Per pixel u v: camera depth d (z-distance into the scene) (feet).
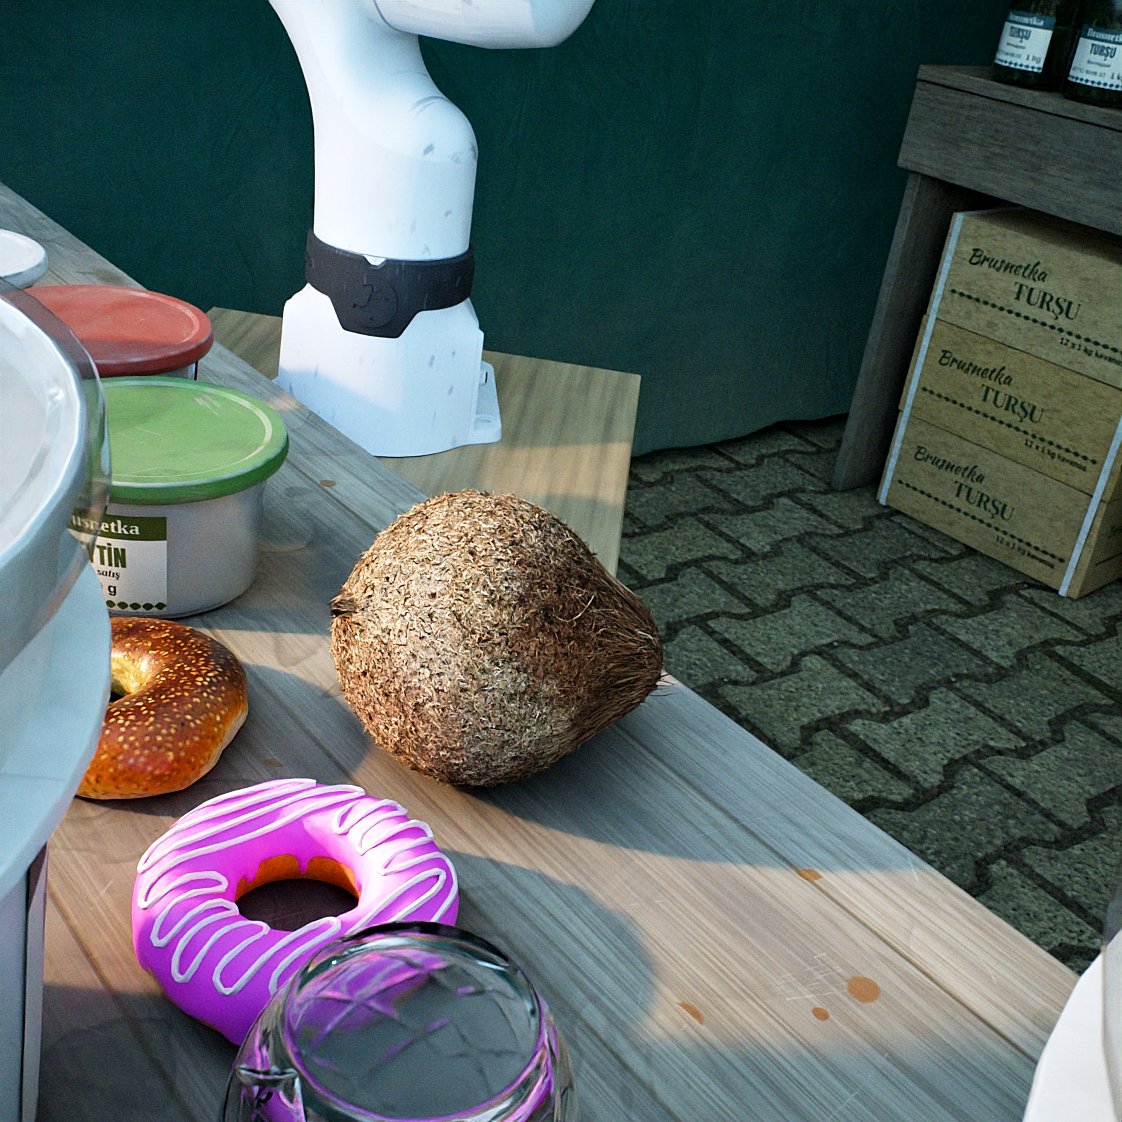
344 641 1.566
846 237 7.969
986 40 8.055
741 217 7.271
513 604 1.517
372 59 2.806
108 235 5.046
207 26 4.968
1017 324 6.876
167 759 1.561
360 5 2.718
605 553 2.794
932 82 6.799
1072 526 6.908
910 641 6.357
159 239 5.168
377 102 2.787
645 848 1.634
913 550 7.268
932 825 5.094
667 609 6.311
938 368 7.292
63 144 4.804
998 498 7.188
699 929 1.521
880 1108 1.329
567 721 1.584
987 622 6.637
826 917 1.568
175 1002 1.269
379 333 2.965
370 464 2.515
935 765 5.458
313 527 2.259
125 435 1.915
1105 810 5.339
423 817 1.629
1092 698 6.114
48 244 3.438
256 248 5.503
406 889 1.346
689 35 6.485
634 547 6.842
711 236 7.234
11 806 0.698
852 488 7.944
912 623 6.534
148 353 2.199
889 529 7.470
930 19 7.531
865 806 5.164
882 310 7.335
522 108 6.084
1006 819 5.194
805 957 1.504
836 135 7.529
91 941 1.382
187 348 2.247
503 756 1.554
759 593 6.580
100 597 0.895
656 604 6.340
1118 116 6.029
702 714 1.914
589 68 6.212
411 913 1.326
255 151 5.335
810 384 8.456
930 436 7.432
